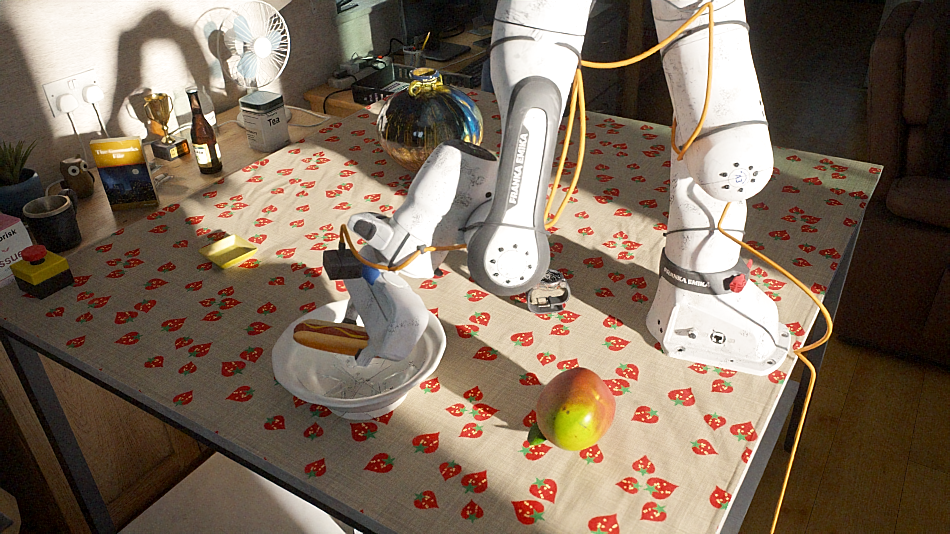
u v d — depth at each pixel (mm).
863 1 6188
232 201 1691
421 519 947
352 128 2026
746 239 1481
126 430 1946
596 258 1442
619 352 1206
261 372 1195
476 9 3119
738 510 1752
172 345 1261
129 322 1320
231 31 2211
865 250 2362
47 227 1669
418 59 2784
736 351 1169
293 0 2574
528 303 1283
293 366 1097
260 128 2106
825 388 2417
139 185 1848
